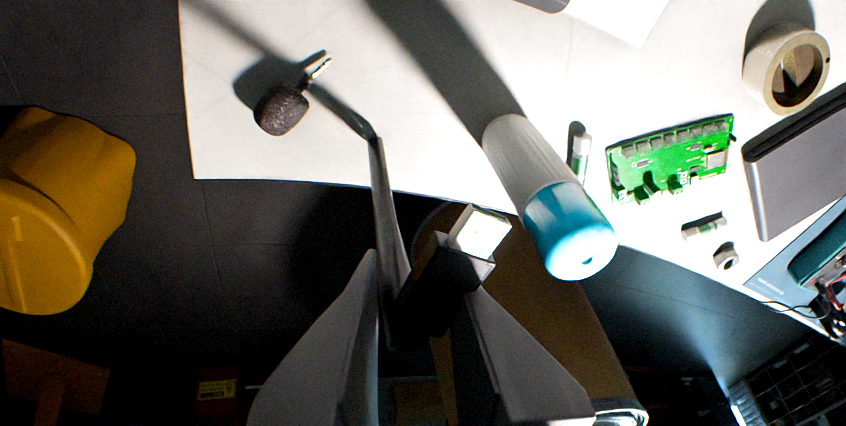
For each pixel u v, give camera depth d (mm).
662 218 305
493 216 80
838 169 246
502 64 149
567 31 135
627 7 117
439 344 1005
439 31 122
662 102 189
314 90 128
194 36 74
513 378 80
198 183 652
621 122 202
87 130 341
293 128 142
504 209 255
